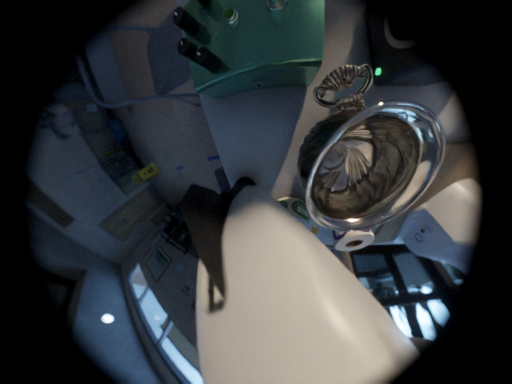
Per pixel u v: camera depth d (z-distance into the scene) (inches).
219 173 28.28
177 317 26.44
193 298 36.46
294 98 2.93
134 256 60.80
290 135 4.16
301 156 2.75
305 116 3.31
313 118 3.23
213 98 3.76
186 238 64.25
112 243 47.45
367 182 2.57
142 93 21.74
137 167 65.78
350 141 2.56
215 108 4.16
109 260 40.45
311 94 2.56
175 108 26.90
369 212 1.99
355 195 3.01
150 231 92.36
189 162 46.72
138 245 73.80
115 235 52.08
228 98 3.65
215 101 3.87
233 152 5.88
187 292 39.11
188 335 19.88
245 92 3.29
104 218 43.34
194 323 25.28
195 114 27.79
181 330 21.25
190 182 59.14
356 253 38.86
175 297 35.79
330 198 3.80
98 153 33.75
